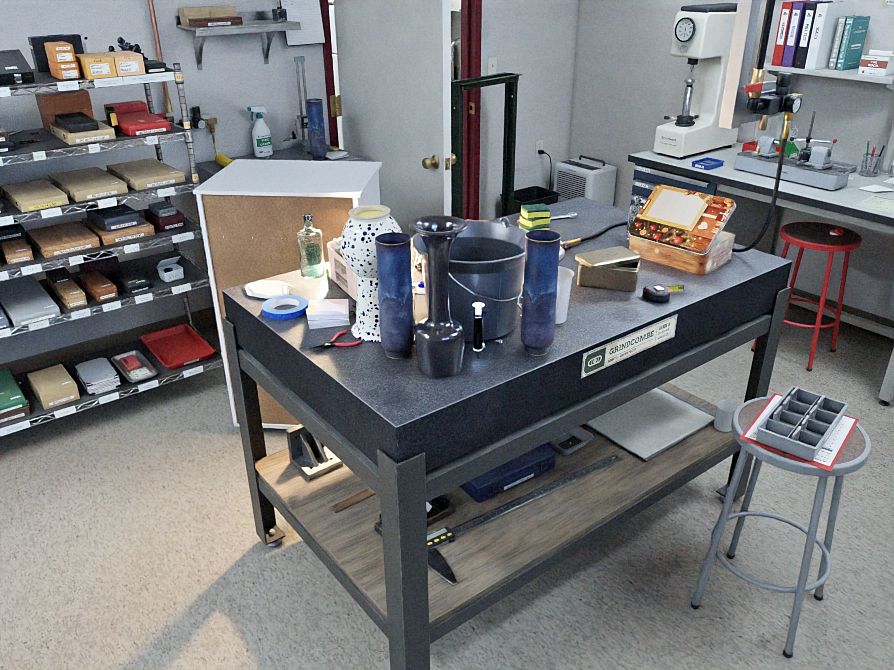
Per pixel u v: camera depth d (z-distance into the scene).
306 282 2.251
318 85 4.077
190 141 3.021
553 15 4.910
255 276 2.885
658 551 2.587
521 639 2.259
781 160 2.179
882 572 2.494
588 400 1.976
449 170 3.546
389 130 3.824
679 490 2.880
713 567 2.519
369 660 2.195
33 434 3.241
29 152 2.698
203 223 2.794
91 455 3.102
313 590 2.438
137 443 3.177
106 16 3.339
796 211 4.211
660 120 4.754
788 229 3.641
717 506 2.795
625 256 2.184
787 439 1.963
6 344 3.576
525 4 4.738
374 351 1.858
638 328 1.984
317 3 3.876
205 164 3.783
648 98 4.778
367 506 2.289
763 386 2.569
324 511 2.269
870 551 2.582
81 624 2.319
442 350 1.698
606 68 4.973
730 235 2.378
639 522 2.719
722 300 2.203
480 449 1.784
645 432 2.609
